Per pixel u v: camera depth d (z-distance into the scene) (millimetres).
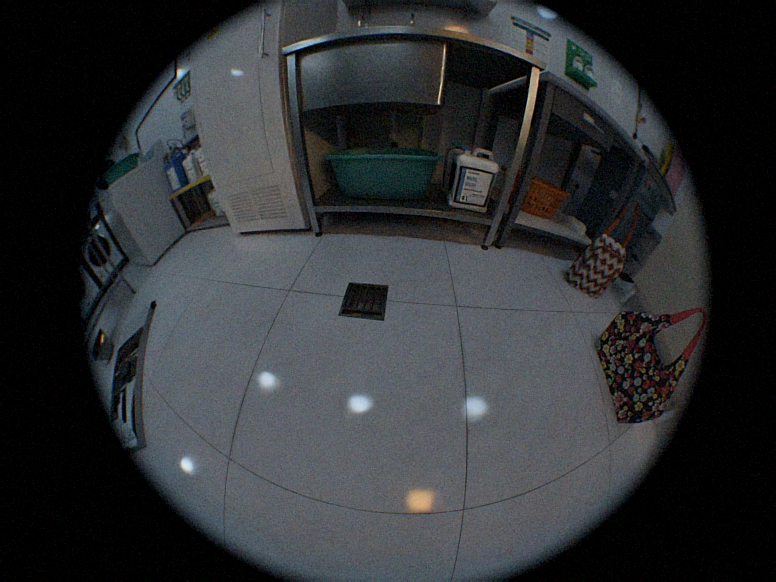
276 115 405
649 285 365
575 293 656
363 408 373
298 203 722
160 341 353
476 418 352
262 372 400
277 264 709
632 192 362
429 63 290
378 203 744
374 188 725
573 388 359
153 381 231
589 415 278
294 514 150
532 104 306
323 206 730
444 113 774
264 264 709
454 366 453
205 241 890
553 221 793
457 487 232
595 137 289
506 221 735
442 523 163
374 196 758
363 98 407
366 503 206
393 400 391
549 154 793
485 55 236
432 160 616
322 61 274
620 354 305
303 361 442
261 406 334
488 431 325
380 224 945
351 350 478
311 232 886
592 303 611
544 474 201
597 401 300
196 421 232
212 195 899
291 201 712
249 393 350
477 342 502
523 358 457
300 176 616
